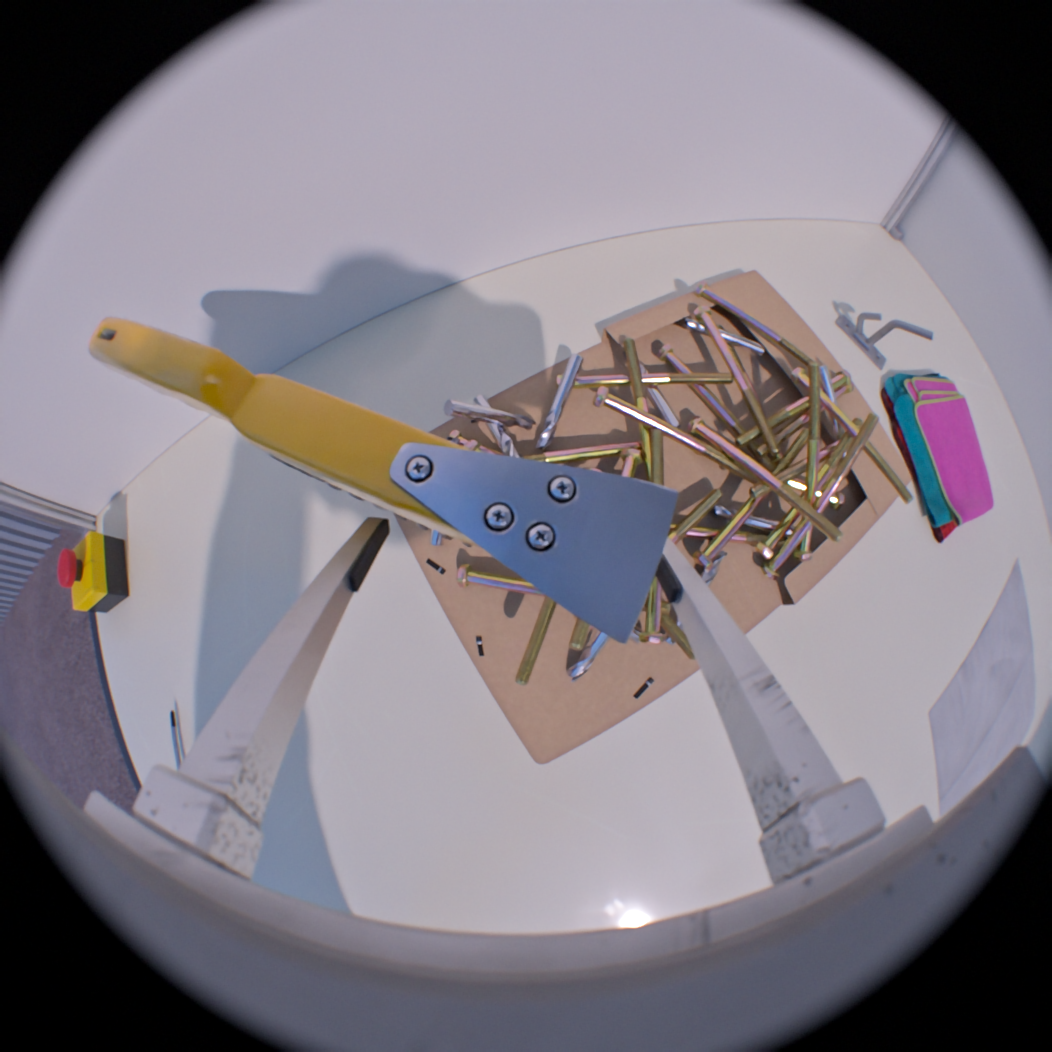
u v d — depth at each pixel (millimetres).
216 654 259
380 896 210
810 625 243
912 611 235
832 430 255
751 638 244
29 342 95
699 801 221
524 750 237
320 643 76
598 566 102
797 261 319
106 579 247
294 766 238
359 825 226
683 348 294
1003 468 253
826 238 332
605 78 152
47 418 157
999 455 257
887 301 308
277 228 187
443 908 207
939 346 293
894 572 244
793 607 247
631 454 253
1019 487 245
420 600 262
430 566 265
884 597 241
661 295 308
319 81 100
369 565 104
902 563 245
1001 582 225
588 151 220
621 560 103
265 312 248
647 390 280
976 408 273
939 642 225
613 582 101
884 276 318
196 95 61
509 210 262
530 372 295
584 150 219
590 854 216
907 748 206
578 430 282
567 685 245
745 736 59
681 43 117
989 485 229
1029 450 246
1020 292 156
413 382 299
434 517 106
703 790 222
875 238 338
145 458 294
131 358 95
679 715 237
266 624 263
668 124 200
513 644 252
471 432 285
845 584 247
